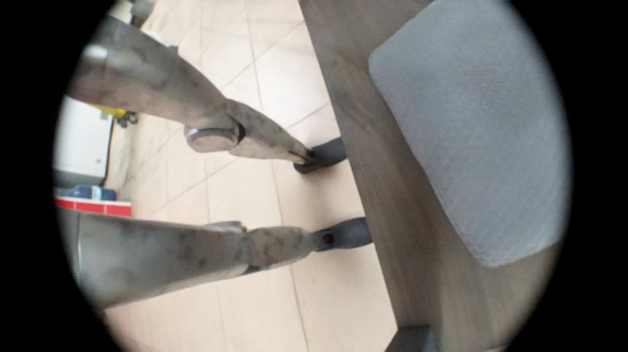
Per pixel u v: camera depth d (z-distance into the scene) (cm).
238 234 30.8
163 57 25.8
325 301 61.2
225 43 114.6
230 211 89.4
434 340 21.1
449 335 21.0
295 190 73.1
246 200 85.2
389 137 28.2
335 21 36.1
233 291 81.8
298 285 66.8
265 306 72.4
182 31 157.0
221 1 129.0
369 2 32.9
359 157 30.0
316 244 48.9
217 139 38.3
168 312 107.0
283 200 75.2
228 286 83.7
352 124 31.4
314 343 60.8
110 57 20.3
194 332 92.3
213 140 38.3
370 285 55.3
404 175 26.5
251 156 49.9
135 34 22.9
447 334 21.1
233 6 118.4
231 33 113.1
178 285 20.0
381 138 28.7
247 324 75.6
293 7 88.9
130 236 17.3
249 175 86.5
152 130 153.3
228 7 121.6
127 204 154.3
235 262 28.0
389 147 28.0
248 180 86.3
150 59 24.1
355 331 55.2
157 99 27.3
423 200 24.9
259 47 96.7
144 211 140.0
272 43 92.1
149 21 235.9
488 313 19.5
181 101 29.2
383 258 26.3
